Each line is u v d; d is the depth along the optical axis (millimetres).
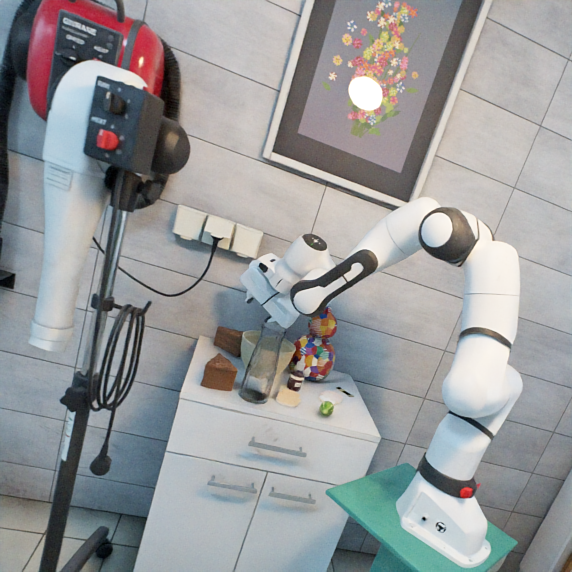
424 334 1720
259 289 1368
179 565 1346
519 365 1828
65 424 1619
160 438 1692
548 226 1656
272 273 1292
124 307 970
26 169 1349
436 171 1532
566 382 1890
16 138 1320
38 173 1357
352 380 1671
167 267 1500
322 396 1419
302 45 1346
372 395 1770
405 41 1384
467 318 976
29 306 1473
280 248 1535
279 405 1282
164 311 1544
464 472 1006
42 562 1140
